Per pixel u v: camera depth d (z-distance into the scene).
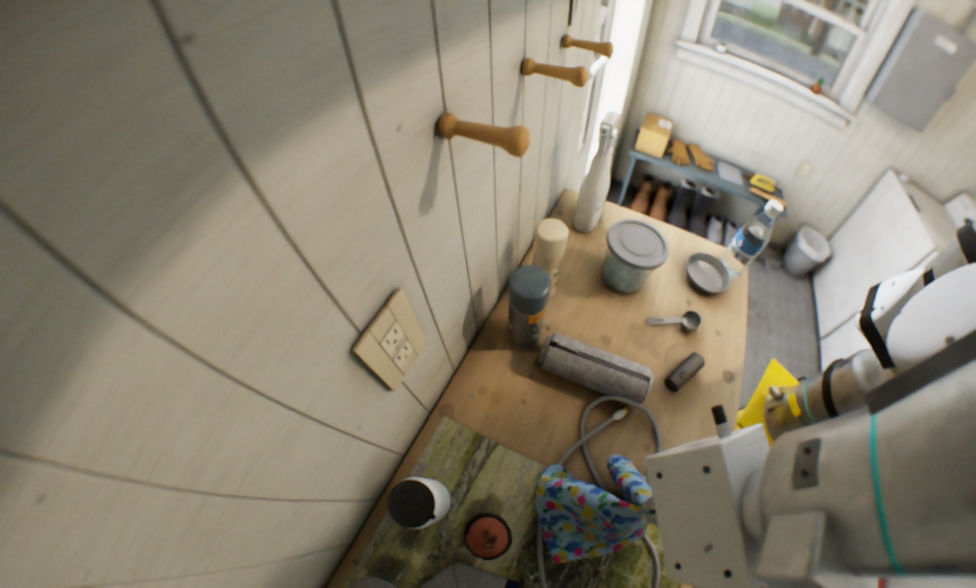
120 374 0.089
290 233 0.164
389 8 0.149
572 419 0.499
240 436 0.168
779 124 1.341
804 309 1.598
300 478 0.241
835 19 0.797
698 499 0.191
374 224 0.230
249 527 0.188
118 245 0.079
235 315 0.146
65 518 0.058
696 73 1.406
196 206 0.107
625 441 0.474
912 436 0.070
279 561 0.236
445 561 0.379
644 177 1.952
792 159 1.432
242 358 0.158
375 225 0.231
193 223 0.109
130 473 0.095
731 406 0.491
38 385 0.053
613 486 0.436
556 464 0.448
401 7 0.156
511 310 0.482
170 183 0.093
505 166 0.411
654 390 0.518
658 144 1.591
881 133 0.979
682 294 0.626
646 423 0.488
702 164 1.602
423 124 0.231
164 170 0.088
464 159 0.310
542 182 0.604
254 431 0.179
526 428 0.493
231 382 0.154
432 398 0.498
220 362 0.143
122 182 0.073
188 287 0.115
